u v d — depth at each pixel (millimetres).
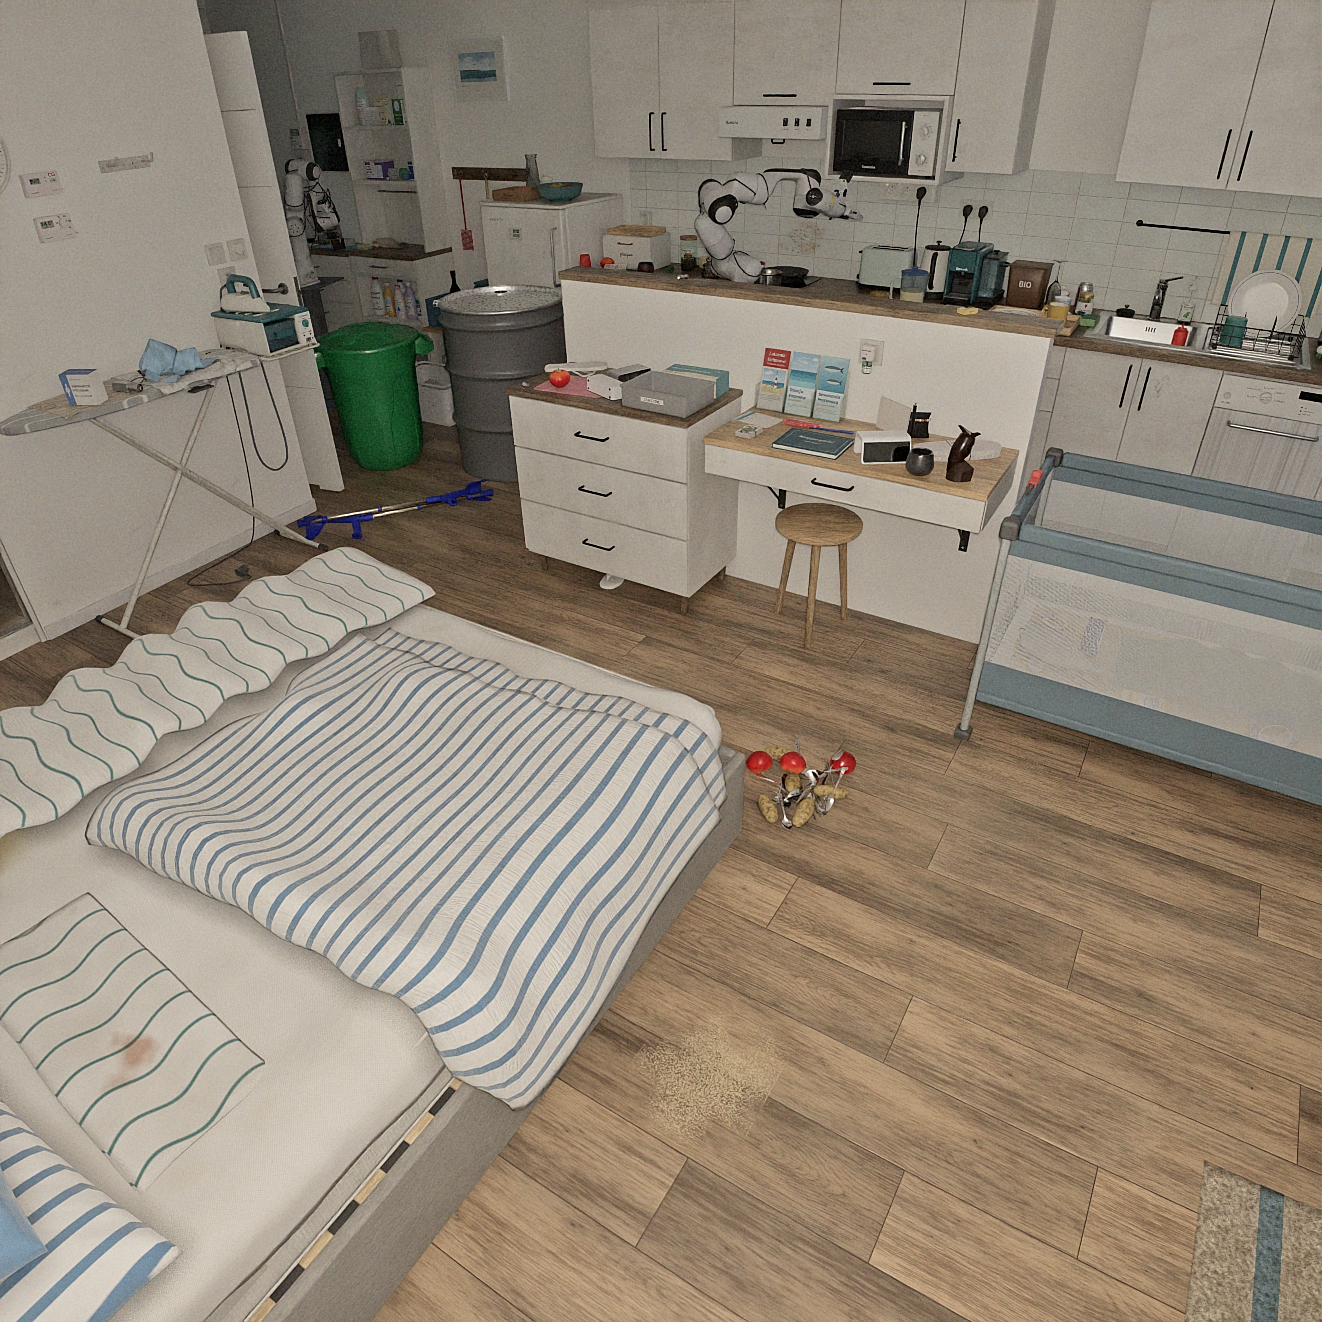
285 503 4171
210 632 2253
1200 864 2320
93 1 2845
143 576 3407
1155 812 2488
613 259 4689
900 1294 1507
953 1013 1977
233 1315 1193
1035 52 3293
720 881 2320
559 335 4349
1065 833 2431
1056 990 2016
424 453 4937
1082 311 3670
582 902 1637
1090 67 3410
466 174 5243
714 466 2969
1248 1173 1649
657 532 3251
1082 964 2073
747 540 3556
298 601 2382
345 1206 1367
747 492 3442
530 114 4838
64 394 3093
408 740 1938
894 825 2475
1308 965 2041
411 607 2540
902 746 2759
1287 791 2299
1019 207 3801
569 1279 1542
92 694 2015
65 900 1648
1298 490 3263
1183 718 2371
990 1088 1824
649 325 3303
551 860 1635
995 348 2687
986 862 2351
